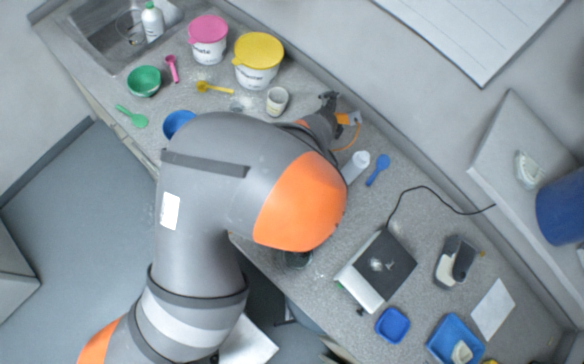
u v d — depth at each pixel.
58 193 1.890
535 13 0.404
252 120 0.372
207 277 0.384
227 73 1.097
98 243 1.792
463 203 0.909
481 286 0.849
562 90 0.452
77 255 1.765
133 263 1.758
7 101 1.387
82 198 1.881
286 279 0.873
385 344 0.804
